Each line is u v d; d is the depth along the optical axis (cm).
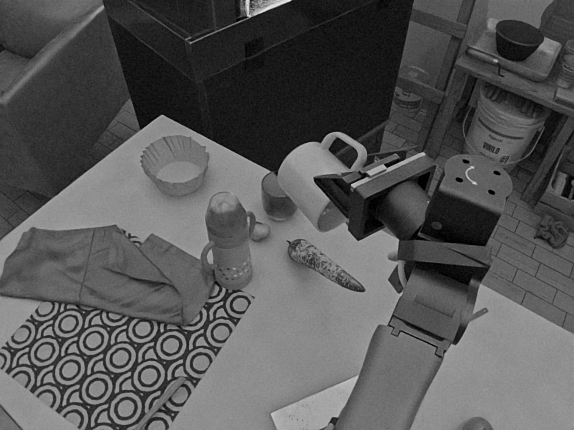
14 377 74.2
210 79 107.3
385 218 47.8
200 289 85.3
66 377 74.5
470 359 77.0
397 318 36.6
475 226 37.6
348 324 81.4
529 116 178.5
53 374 74.8
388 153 53.3
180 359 77.0
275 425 69.6
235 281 83.2
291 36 117.0
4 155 146.8
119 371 75.5
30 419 70.0
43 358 76.5
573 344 78.2
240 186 101.7
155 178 95.6
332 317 82.2
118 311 81.3
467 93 217.0
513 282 172.8
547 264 177.8
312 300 84.3
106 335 79.5
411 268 42.4
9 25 176.5
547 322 81.1
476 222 37.3
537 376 74.8
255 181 102.7
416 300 37.3
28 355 76.7
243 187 101.5
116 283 85.6
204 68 104.0
